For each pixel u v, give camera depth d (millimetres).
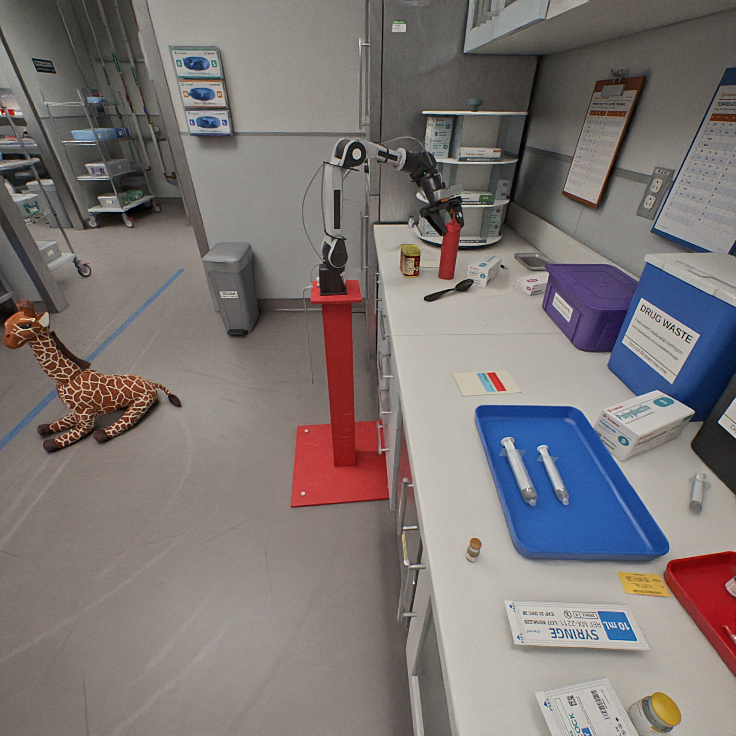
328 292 1214
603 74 1119
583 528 500
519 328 953
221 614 1219
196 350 2520
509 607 404
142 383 1972
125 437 1861
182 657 1124
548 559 468
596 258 1117
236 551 1391
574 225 1277
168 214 5587
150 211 5733
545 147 1466
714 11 753
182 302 3125
